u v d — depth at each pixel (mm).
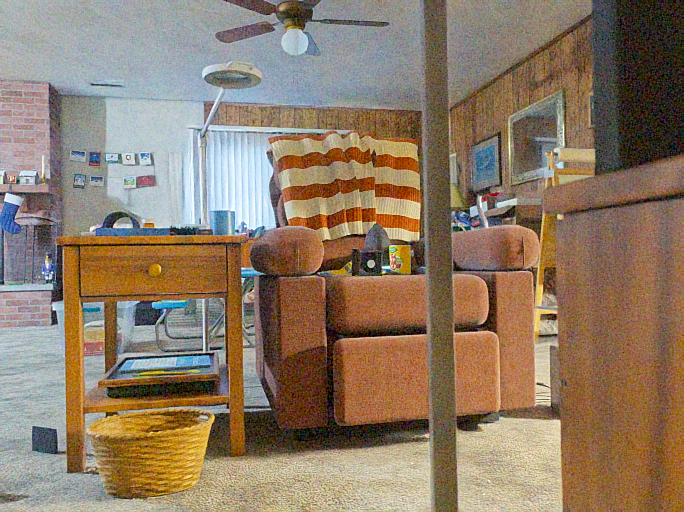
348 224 2239
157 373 1665
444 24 527
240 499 1262
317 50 4285
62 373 2856
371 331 1605
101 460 1273
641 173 399
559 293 523
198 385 1615
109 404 1495
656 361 404
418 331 1660
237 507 1221
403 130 6923
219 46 4795
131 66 5225
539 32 4639
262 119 6519
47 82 5613
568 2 4110
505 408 1689
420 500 1238
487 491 1279
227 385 1705
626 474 436
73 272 1459
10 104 5530
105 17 4200
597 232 464
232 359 1550
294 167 2238
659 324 401
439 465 523
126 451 1258
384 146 2358
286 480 1368
